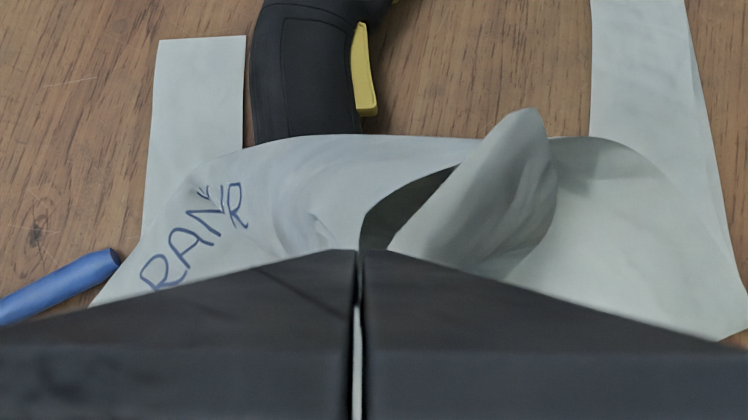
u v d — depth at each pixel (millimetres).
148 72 328
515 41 317
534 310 55
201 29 332
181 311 51
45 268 304
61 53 335
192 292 62
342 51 279
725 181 291
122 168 315
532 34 317
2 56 337
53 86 330
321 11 276
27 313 288
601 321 50
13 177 318
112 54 332
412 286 70
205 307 53
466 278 79
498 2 323
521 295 64
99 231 307
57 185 315
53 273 289
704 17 313
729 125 298
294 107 264
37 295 286
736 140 296
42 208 312
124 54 332
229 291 63
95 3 341
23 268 305
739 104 300
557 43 315
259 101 271
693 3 315
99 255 290
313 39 272
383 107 313
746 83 303
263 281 72
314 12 276
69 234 308
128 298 57
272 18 278
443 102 311
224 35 330
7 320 286
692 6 315
